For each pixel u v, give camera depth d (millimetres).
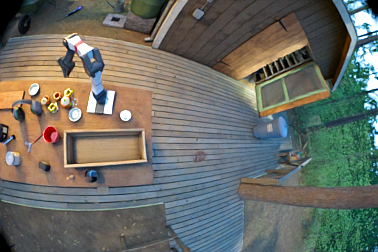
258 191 2152
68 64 481
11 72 563
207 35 1834
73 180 623
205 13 1401
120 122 883
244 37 1837
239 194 2496
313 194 1314
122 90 922
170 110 2010
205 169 2174
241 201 2548
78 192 1107
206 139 2300
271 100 3264
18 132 399
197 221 1900
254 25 1549
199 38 1898
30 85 468
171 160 1875
